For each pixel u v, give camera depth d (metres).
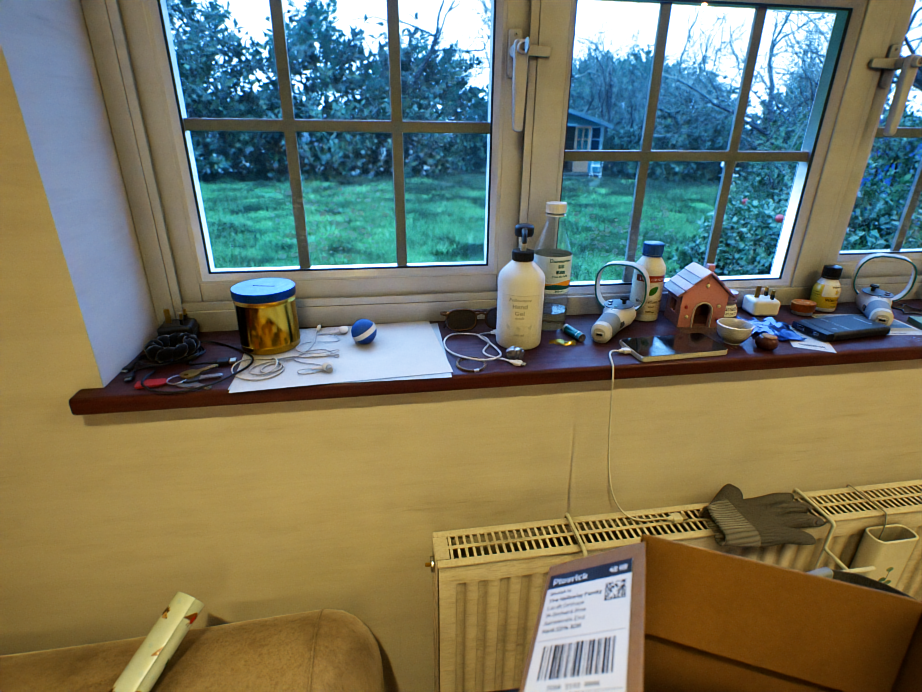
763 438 0.887
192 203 0.791
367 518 0.818
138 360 0.715
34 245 0.589
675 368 0.763
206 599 0.830
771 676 0.491
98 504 0.732
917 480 0.923
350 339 0.822
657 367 0.758
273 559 0.820
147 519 0.755
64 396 0.663
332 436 0.750
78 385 0.661
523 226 0.739
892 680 0.435
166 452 0.717
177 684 0.649
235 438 0.726
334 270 0.869
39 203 0.574
